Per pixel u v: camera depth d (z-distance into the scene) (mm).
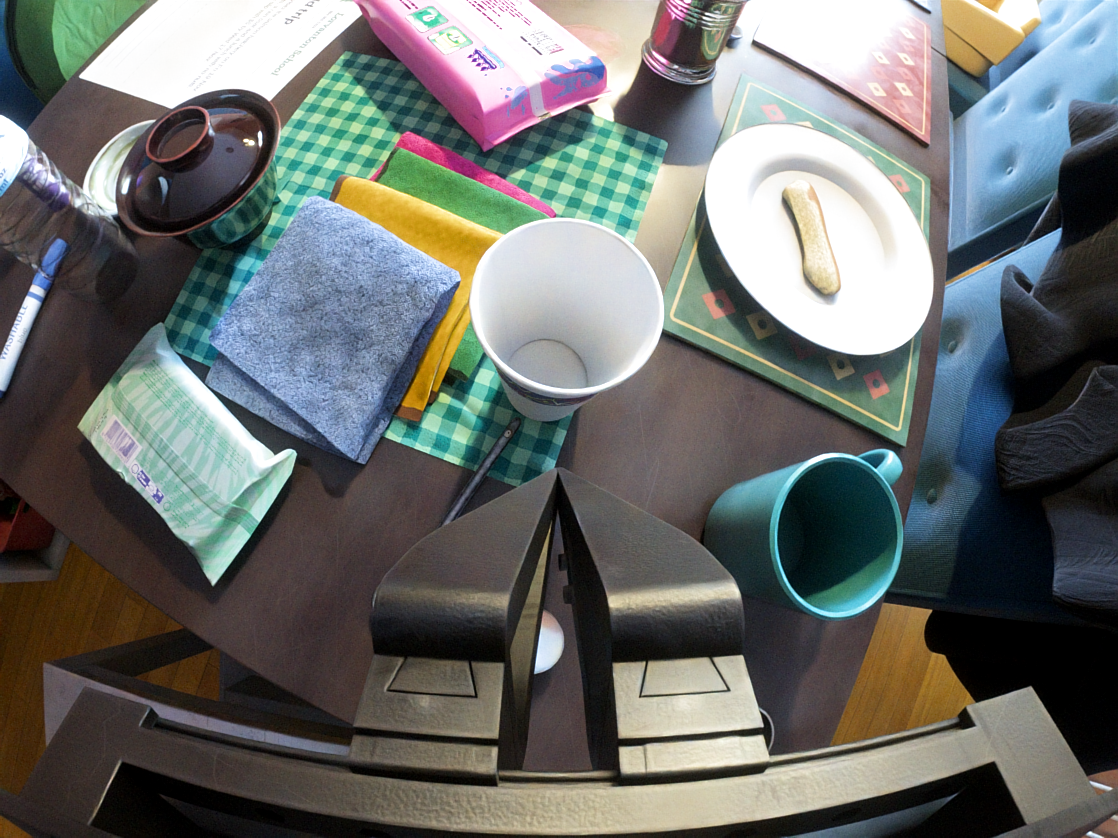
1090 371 329
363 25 382
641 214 362
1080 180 340
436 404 318
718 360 345
